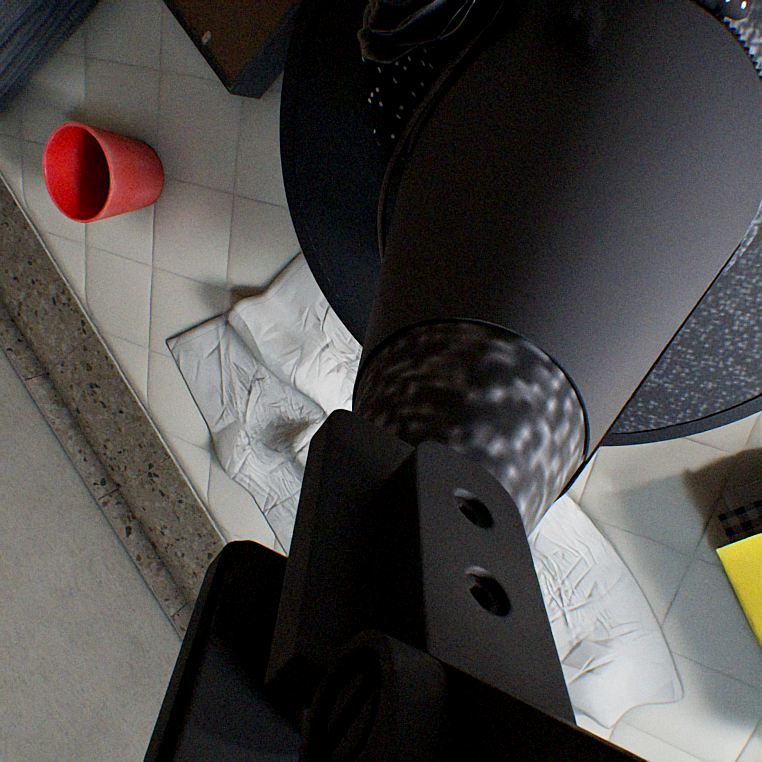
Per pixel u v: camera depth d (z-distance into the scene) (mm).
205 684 76
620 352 136
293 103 414
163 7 709
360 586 62
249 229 745
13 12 697
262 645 84
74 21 754
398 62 371
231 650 81
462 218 152
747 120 267
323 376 723
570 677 695
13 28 718
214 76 706
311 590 58
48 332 1815
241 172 727
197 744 70
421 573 58
